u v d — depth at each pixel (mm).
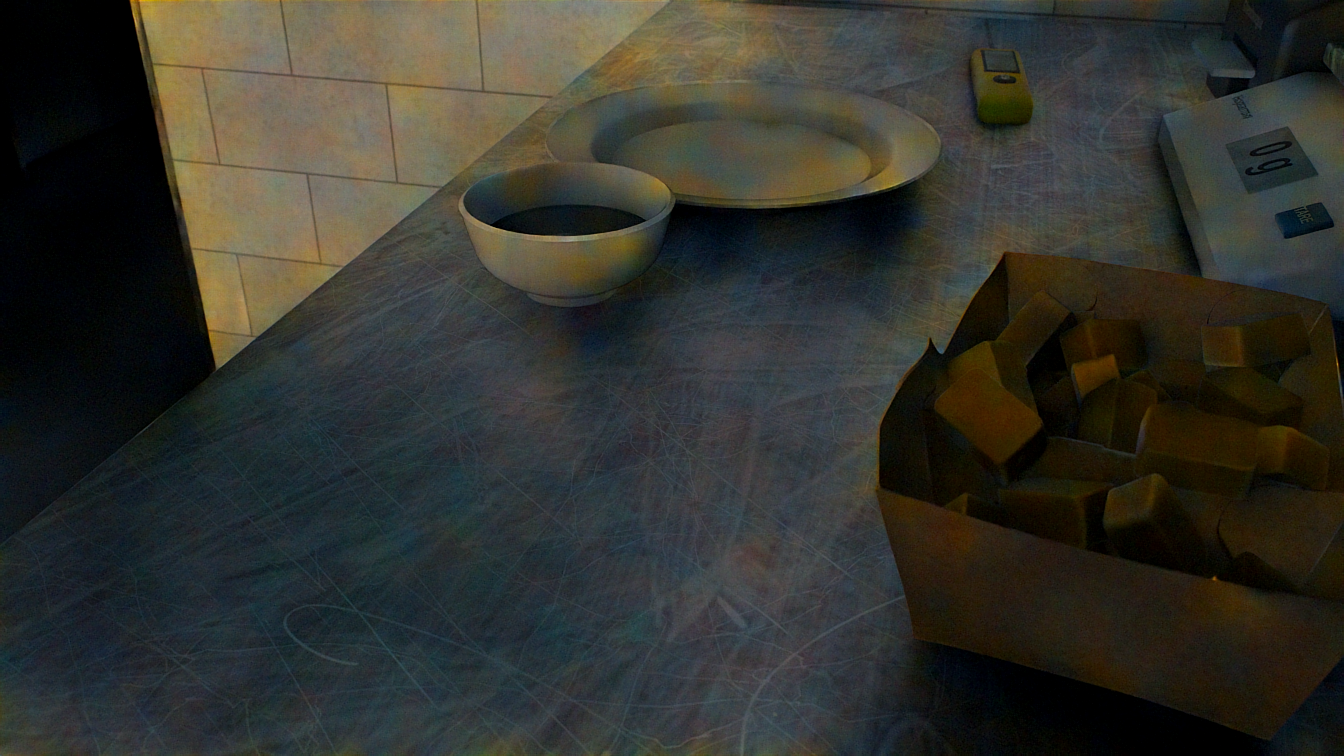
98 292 2613
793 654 322
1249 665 278
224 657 321
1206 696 287
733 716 302
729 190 611
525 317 497
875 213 599
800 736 296
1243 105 632
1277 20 674
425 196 1206
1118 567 275
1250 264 480
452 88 1142
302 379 451
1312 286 469
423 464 401
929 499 347
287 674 315
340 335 483
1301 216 492
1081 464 336
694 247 561
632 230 474
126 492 387
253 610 337
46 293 2608
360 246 1255
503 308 504
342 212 1241
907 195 620
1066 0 966
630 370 458
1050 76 816
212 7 1168
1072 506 309
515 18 1093
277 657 321
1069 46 886
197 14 1176
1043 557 283
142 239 2869
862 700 307
